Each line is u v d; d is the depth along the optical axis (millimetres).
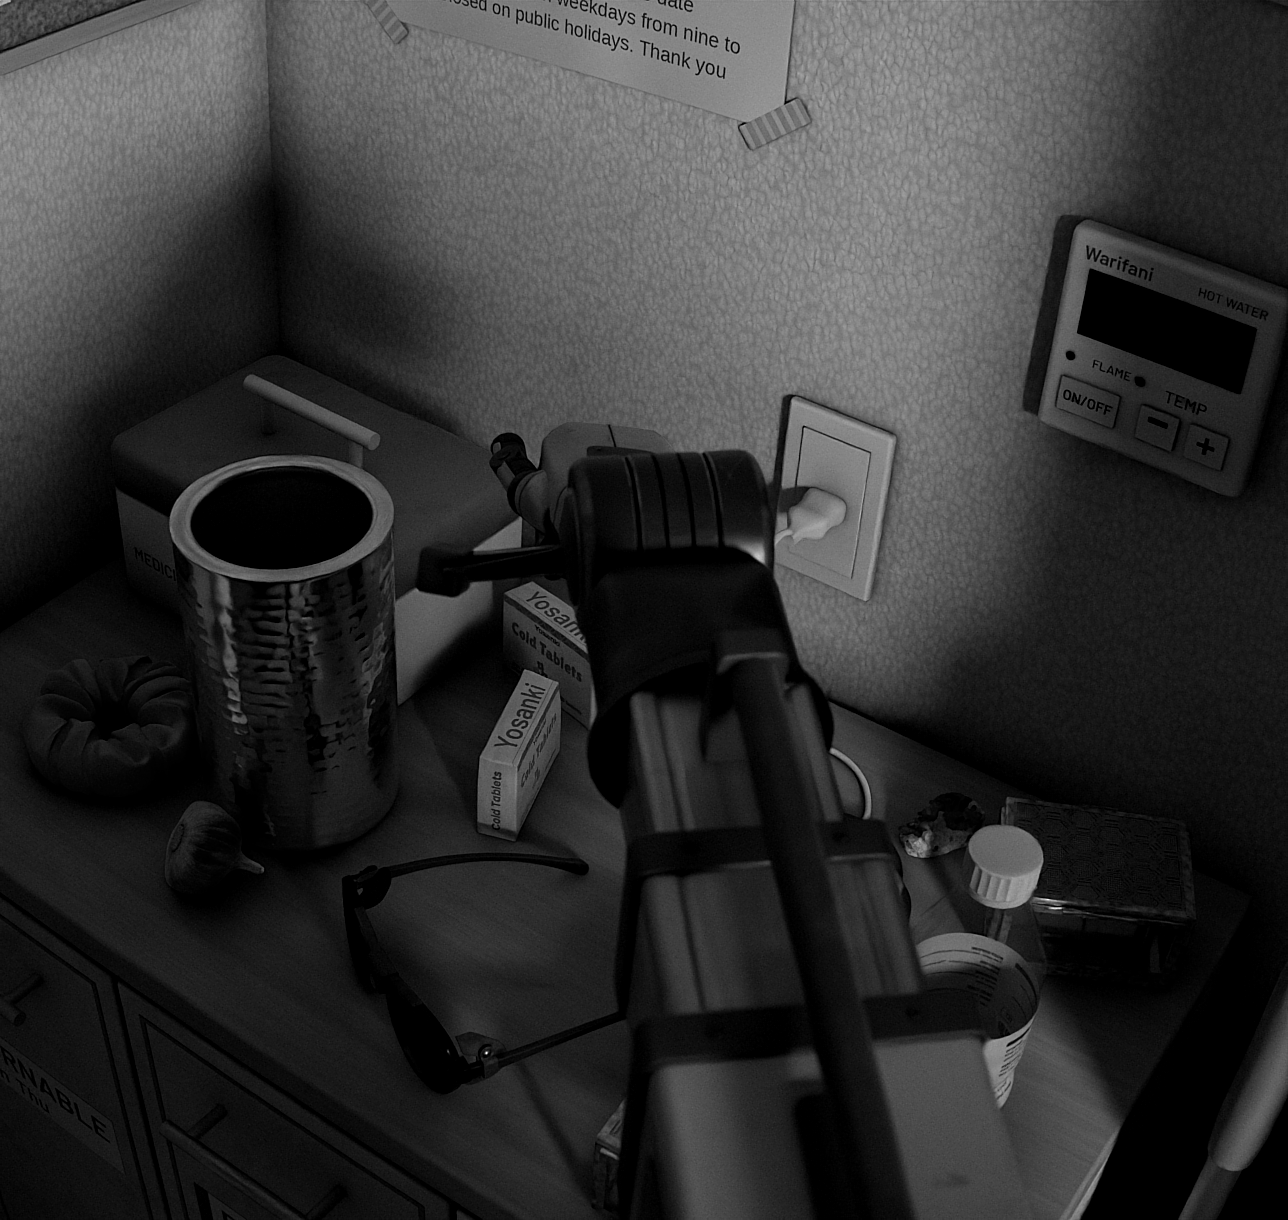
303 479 1001
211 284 1249
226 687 963
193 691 999
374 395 1306
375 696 996
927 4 911
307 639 939
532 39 1066
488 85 1105
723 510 663
